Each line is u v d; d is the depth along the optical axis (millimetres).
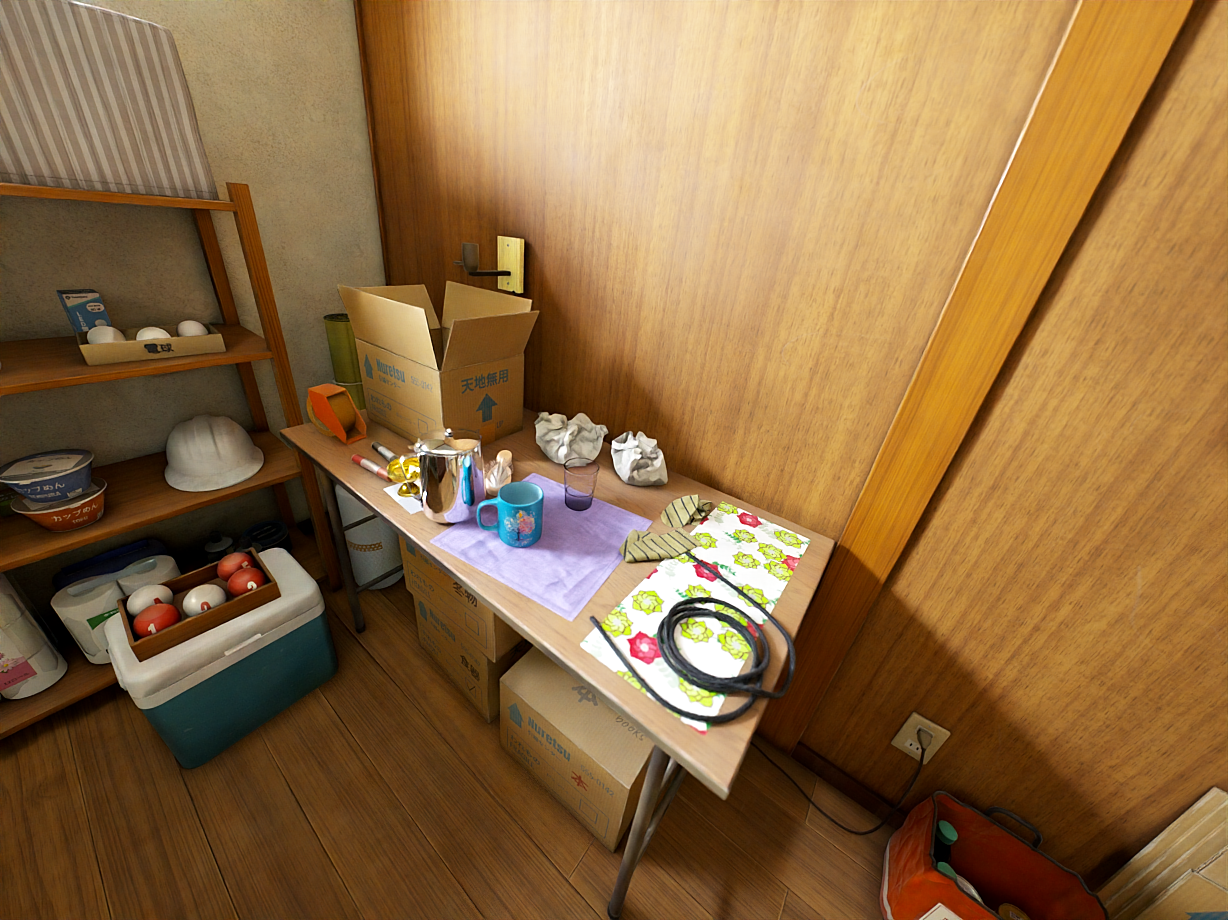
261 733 1181
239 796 1052
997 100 643
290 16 1299
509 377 1187
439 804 1080
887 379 840
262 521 1747
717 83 860
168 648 986
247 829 998
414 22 1291
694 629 704
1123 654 750
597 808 996
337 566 1607
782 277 898
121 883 898
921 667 970
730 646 681
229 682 1078
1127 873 815
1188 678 708
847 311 846
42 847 933
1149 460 661
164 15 1113
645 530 927
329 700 1279
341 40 1413
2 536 1013
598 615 712
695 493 1083
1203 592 668
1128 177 591
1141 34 541
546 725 1009
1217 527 639
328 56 1402
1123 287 625
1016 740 896
